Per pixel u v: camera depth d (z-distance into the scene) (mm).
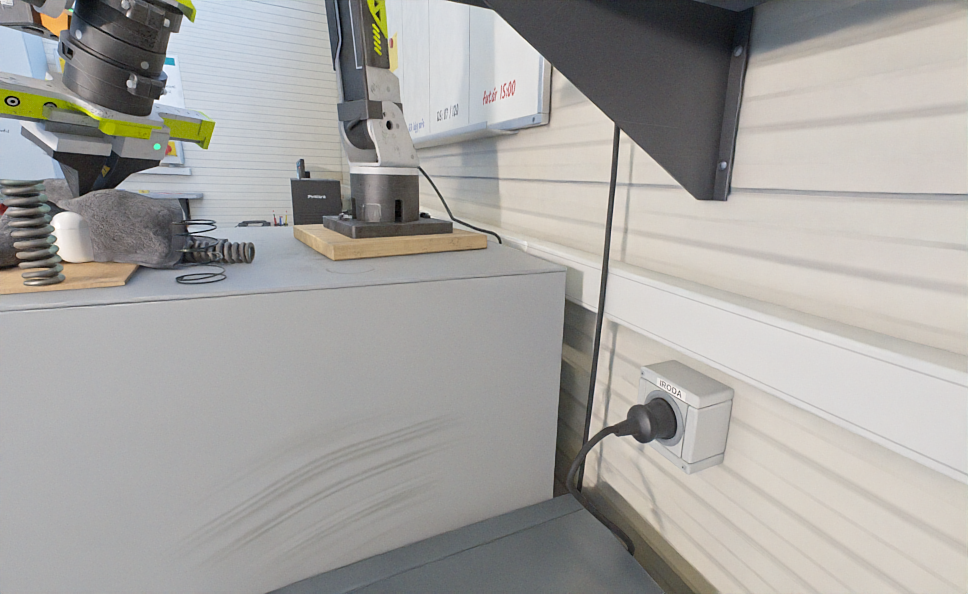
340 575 407
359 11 506
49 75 380
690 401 400
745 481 410
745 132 386
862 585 330
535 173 722
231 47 2880
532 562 427
